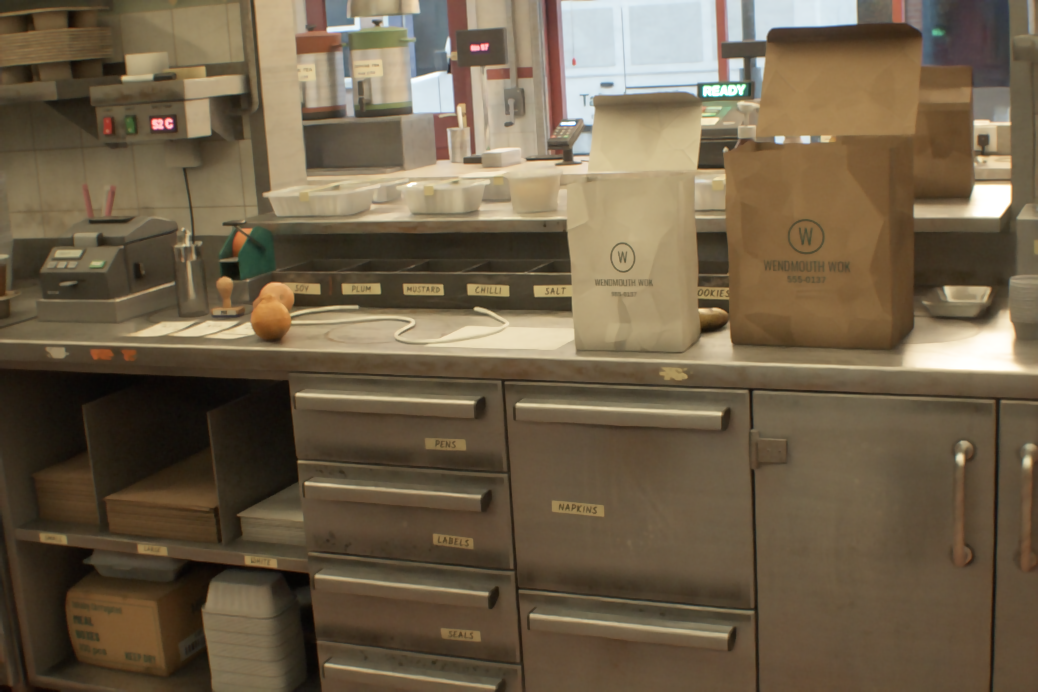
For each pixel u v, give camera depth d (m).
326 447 2.514
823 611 2.231
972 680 2.165
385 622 2.552
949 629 2.161
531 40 7.638
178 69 3.039
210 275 3.356
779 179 2.220
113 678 2.941
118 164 3.404
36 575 2.964
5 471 2.872
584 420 2.274
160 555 2.761
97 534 2.832
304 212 3.096
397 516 2.490
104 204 3.338
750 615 2.278
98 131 3.093
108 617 2.955
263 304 2.554
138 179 3.392
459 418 2.400
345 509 2.528
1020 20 2.569
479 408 2.353
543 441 2.349
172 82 2.984
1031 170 2.624
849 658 2.233
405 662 2.557
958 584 2.140
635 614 2.359
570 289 2.661
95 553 3.026
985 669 2.155
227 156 3.281
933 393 2.088
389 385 2.436
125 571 3.014
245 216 3.300
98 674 2.964
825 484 2.183
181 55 3.267
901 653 2.199
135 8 3.286
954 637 2.161
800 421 2.176
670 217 2.228
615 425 2.294
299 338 2.574
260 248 3.034
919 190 2.797
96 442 2.821
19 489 2.911
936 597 2.157
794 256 2.234
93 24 3.216
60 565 3.032
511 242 3.044
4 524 2.901
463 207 2.962
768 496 2.223
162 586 2.972
